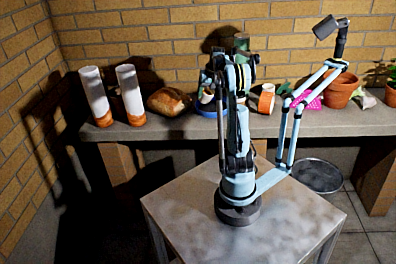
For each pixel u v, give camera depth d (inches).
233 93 26.65
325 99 49.93
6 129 39.70
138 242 59.85
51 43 51.38
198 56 53.69
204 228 33.71
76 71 56.99
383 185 54.99
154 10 49.19
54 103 52.18
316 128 45.93
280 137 34.21
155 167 71.71
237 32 50.72
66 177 55.63
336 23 31.72
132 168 61.22
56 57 53.08
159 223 34.74
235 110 26.99
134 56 54.54
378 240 55.98
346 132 46.08
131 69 43.59
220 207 33.95
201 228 33.74
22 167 42.91
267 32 50.41
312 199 36.22
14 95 41.52
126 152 57.58
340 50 33.95
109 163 55.33
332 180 62.03
